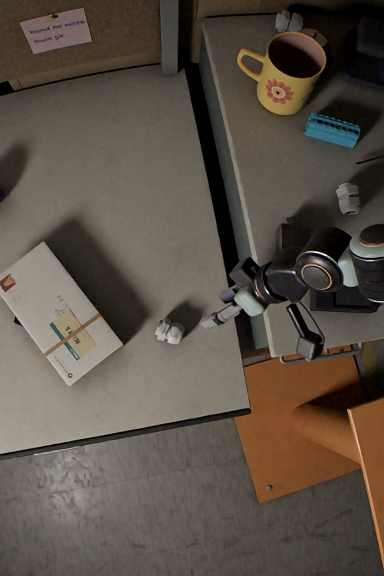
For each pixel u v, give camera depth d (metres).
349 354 0.764
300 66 0.555
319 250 0.350
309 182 0.607
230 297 0.554
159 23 0.556
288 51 0.531
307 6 0.577
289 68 0.569
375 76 0.587
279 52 0.531
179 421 0.728
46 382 0.706
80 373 0.657
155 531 1.596
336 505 1.641
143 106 0.687
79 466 1.562
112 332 0.665
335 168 0.609
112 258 0.701
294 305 0.451
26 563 1.569
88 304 0.659
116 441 1.566
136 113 0.687
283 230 0.580
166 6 0.512
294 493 1.625
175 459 1.585
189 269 0.712
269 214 0.606
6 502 1.550
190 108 0.693
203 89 0.711
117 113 0.685
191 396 0.725
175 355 0.719
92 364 0.660
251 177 0.601
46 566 1.575
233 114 0.593
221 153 0.686
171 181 0.700
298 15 0.557
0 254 0.687
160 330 0.680
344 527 1.649
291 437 1.597
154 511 1.591
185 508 1.599
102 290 0.704
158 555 1.603
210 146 0.773
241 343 0.889
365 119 0.607
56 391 0.708
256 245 0.608
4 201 0.681
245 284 0.460
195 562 1.615
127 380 0.716
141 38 0.584
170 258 0.708
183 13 0.568
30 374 0.703
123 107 0.685
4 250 0.687
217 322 0.519
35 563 1.572
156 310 0.712
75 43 0.562
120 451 1.569
